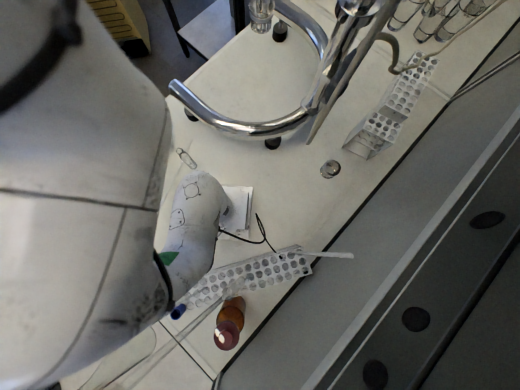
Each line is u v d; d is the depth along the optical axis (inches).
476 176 10.82
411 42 25.86
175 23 56.04
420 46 25.74
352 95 24.50
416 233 11.49
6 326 2.38
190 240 10.08
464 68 25.10
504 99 14.57
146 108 3.62
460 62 25.27
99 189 3.04
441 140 18.07
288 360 12.33
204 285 17.81
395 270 10.40
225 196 13.58
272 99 24.47
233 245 21.30
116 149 3.15
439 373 5.92
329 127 23.74
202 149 23.33
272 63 25.41
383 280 10.83
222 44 57.17
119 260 3.31
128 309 3.60
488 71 20.67
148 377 19.10
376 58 25.45
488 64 23.05
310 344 11.77
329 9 26.77
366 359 8.11
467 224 9.01
